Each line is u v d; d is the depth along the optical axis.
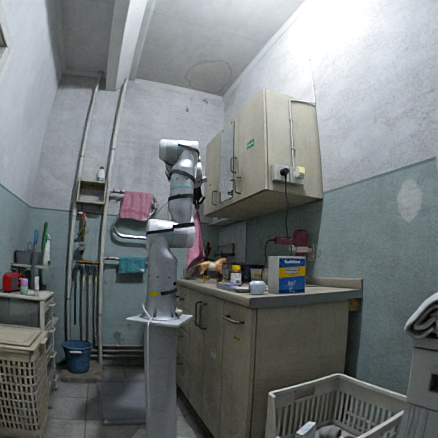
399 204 1.033
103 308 2.283
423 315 0.409
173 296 1.126
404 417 0.405
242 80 2.643
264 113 1.419
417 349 0.424
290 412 0.881
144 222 2.543
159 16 1.838
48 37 1.656
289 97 1.510
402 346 0.918
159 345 1.051
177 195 1.183
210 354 1.264
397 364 0.918
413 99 0.961
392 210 1.065
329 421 0.946
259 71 2.312
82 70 2.444
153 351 1.047
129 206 2.418
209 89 2.892
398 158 1.046
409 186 0.990
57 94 2.358
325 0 1.466
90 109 2.413
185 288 1.738
